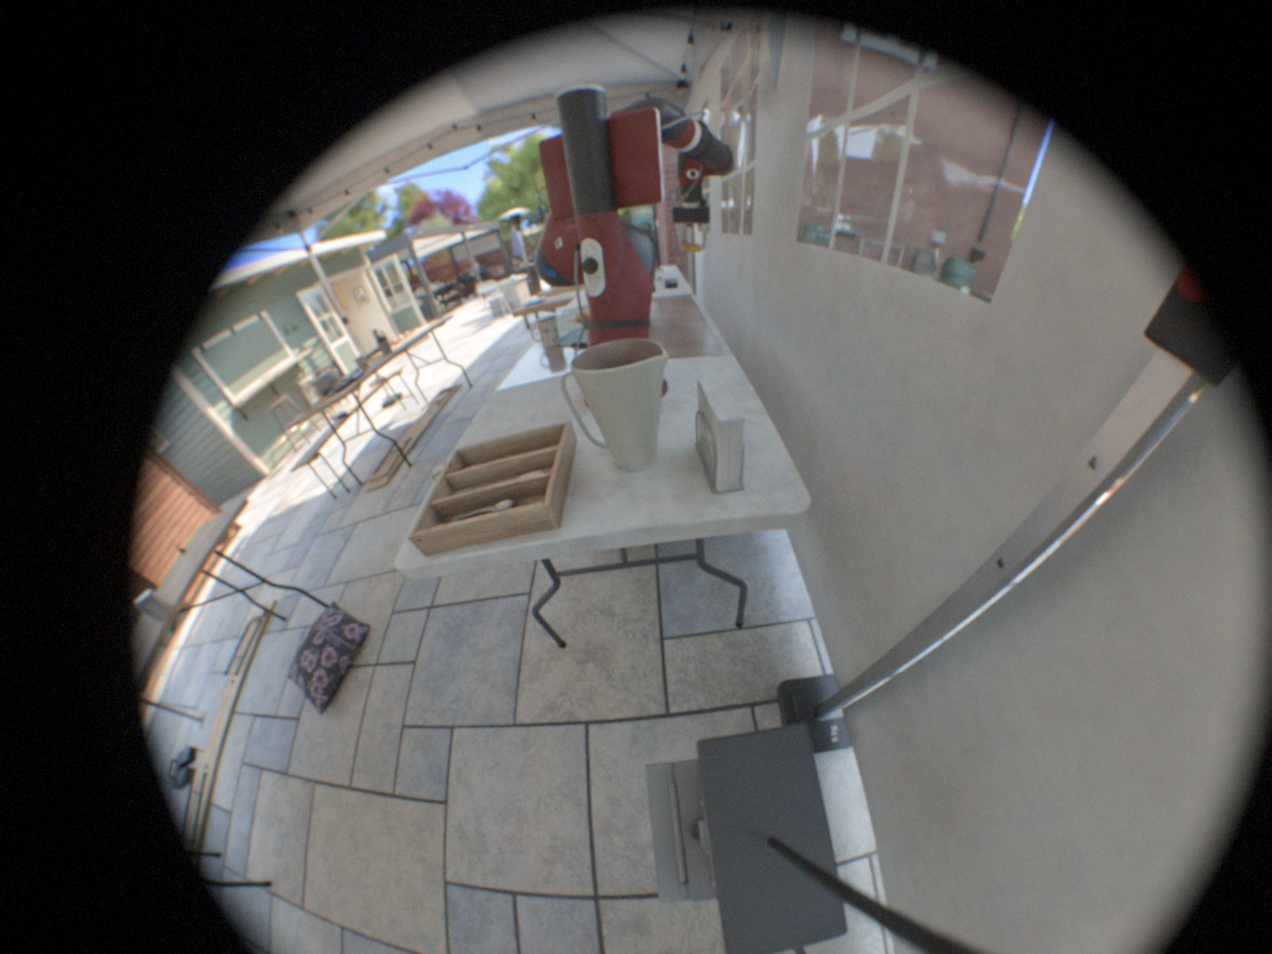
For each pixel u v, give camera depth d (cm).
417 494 173.3
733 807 24.2
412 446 210.0
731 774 25.7
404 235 365.7
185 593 45.3
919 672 56.3
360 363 142.0
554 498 45.5
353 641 108.6
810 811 23.8
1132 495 17.0
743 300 131.2
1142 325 11.2
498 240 755.8
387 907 60.9
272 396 228.1
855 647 82.7
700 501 49.7
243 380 176.1
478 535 44.7
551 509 44.0
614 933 67.8
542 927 66.9
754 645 117.3
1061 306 17.7
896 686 64.4
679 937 67.9
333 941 47.7
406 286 391.5
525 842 80.8
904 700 61.5
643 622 122.8
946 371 37.4
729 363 80.6
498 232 728.6
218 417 155.3
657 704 106.5
